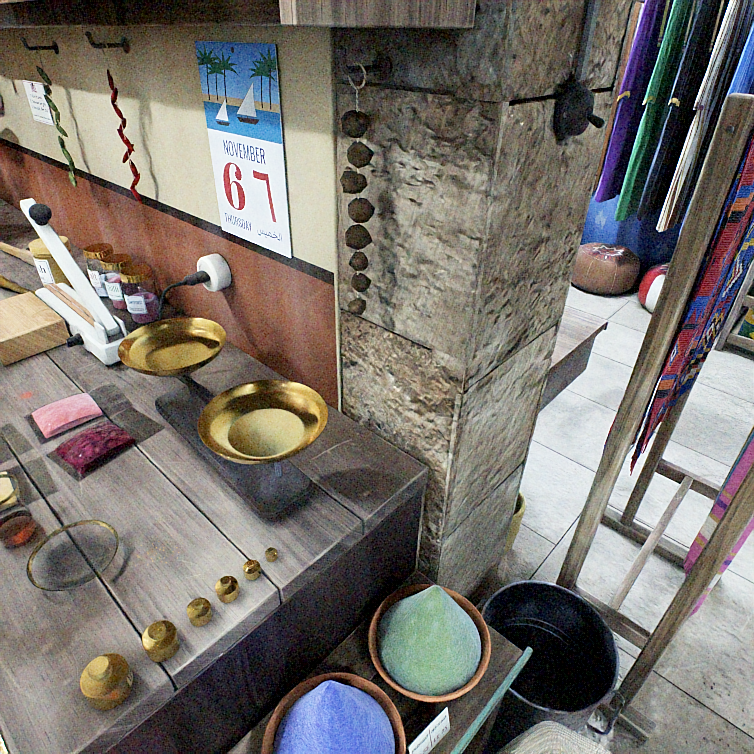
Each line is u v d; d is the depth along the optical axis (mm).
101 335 1013
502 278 659
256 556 680
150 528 715
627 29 645
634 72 2614
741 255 1061
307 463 825
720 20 2527
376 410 867
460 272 630
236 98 776
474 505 949
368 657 810
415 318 715
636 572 1257
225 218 934
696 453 2117
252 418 724
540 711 945
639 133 2701
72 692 535
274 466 776
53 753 488
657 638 1085
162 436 873
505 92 508
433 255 648
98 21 857
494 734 1094
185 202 1024
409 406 803
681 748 1235
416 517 865
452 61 528
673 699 1330
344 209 725
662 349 836
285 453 664
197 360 844
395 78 585
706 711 1305
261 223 864
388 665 756
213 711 642
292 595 672
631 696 1211
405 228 661
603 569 1659
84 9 836
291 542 700
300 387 747
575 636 1162
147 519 728
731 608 1545
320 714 582
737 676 1377
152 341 882
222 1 700
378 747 638
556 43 541
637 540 1738
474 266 614
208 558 677
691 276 764
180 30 812
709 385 2526
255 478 755
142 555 679
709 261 805
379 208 679
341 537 708
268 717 736
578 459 2082
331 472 810
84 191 1379
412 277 688
